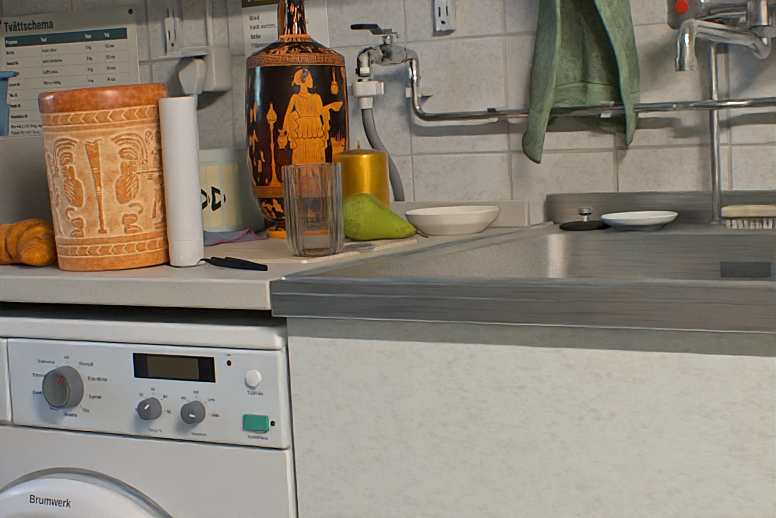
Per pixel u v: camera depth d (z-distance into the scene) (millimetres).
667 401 1425
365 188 2005
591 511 1478
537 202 2144
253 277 1657
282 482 1672
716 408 1401
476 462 1538
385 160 2021
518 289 1467
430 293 1518
